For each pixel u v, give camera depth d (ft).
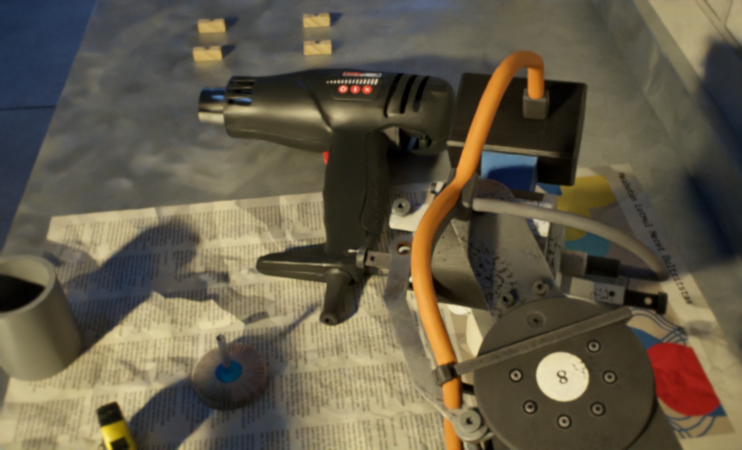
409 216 1.144
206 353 1.850
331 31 2.978
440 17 3.043
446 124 2.265
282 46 2.905
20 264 1.823
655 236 2.161
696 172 2.294
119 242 2.174
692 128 2.302
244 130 2.371
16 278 1.846
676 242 2.145
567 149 1.282
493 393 0.932
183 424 1.755
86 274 2.088
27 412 1.783
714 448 1.693
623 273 1.137
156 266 2.106
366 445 1.710
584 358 0.936
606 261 1.143
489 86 1.048
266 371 1.835
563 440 0.892
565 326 0.960
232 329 1.947
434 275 1.119
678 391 1.799
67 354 1.852
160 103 2.653
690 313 1.963
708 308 1.974
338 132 2.266
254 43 2.924
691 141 2.314
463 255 1.097
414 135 2.335
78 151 2.471
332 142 2.269
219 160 2.429
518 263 1.028
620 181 2.329
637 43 2.677
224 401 1.770
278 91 2.312
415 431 1.734
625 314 0.945
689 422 1.740
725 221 2.138
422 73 2.762
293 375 1.846
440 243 1.105
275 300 2.014
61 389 1.827
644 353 0.928
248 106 2.329
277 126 2.322
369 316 1.971
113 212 2.263
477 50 2.866
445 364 0.922
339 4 3.128
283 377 1.842
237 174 2.379
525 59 1.098
